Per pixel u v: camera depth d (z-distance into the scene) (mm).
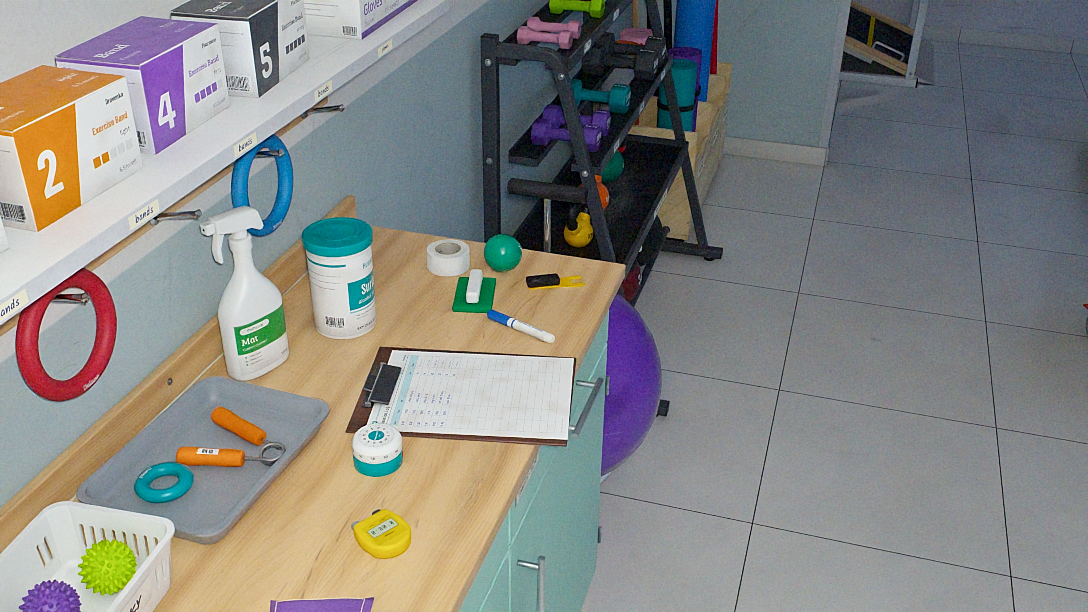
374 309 1781
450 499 1424
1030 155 4710
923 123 5030
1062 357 3308
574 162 2738
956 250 3917
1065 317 3516
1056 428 2993
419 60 2345
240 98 1374
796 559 2535
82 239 1031
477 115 2768
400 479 1457
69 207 1078
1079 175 4527
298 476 1460
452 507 1410
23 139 1004
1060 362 3283
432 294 1891
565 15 3009
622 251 2961
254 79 1362
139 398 1523
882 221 4117
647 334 2540
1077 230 4073
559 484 1853
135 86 1172
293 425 1553
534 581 1783
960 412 3052
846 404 3078
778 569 2506
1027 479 2800
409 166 2386
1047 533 2624
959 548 2575
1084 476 2814
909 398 3108
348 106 2050
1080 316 3523
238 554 1330
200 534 1309
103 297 1350
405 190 2386
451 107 2579
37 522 1252
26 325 1233
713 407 3056
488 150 2749
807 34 4334
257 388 1576
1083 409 3073
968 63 5825
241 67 1357
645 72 3259
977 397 3117
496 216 2839
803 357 3287
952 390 3146
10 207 1036
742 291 3634
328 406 1540
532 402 1606
